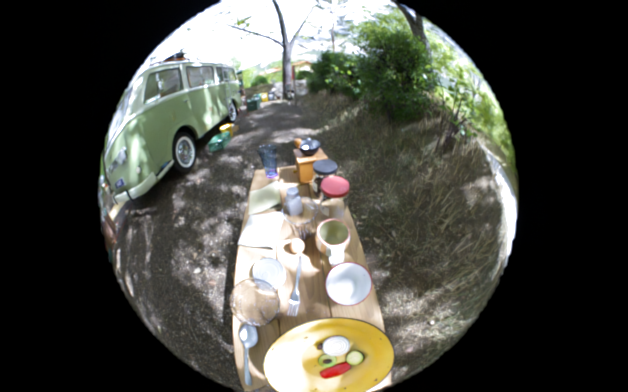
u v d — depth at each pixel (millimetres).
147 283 579
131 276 509
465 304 307
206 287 741
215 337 478
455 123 666
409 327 467
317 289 350
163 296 569
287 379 126
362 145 1679
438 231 718
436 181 872
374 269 829
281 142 2295
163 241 963
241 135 2760
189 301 626
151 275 661
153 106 805
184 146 1697
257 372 149
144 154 845
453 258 557
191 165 1886
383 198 1144
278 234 486
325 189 441
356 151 1685
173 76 1491
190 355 250
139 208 1289
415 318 489
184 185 1625
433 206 819
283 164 1802
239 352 193
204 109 2005
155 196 1480
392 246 877
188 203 1361
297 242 404
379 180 1263
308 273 386
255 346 218
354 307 302
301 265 403
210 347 403
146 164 900
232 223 1167
